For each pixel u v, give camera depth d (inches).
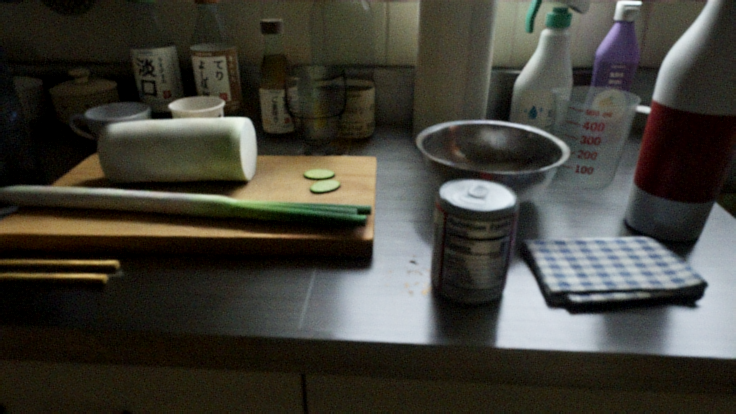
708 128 17.71
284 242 18.99
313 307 16.61
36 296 17.21
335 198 21.77
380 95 32.63
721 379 14.76
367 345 15.10
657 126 18.94
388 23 31.37
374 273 18.31
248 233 19.18
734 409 15.92
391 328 15.70
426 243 20.12
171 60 29.67
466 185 16.58
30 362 17.12
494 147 25.48
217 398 17.34
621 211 22.44
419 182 25.24
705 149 18.07
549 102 28.61
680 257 19.17
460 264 15.89
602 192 24.15
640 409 16.21
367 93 28.77
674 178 18.94
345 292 17.32
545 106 28.68
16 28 33.13
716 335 15.38
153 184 23.11
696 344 15.04
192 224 19.81
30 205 21.10
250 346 15.45
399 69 31.87
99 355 16.07
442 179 21.52
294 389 16.88
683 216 19.44
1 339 16.03
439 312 16.37
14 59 34.12
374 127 31.06
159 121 22.59
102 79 31.49
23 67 33.41
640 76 30.97
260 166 24.93
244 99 33.39
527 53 31.64
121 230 19.42
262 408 17.43
